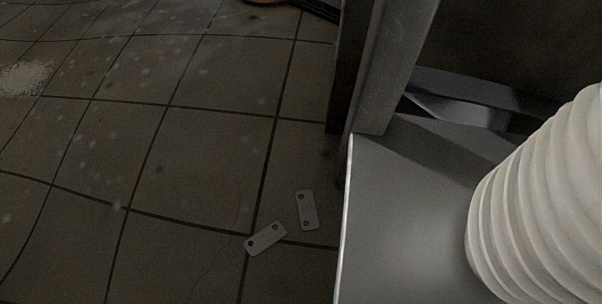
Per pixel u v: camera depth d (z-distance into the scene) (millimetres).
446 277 219
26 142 462
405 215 248
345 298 214
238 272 369
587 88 116
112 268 358
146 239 385
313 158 454
